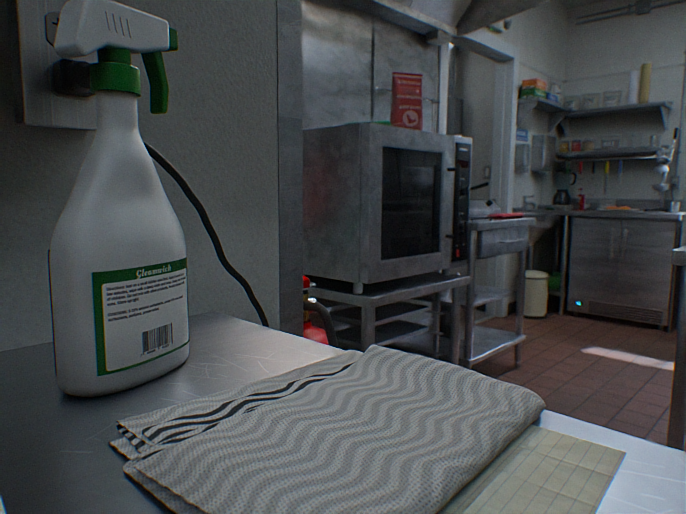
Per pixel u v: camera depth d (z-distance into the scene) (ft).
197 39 1.819
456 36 10.453
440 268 7.527
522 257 9.688
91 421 1.010
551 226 13.631
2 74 1.406
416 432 0.903
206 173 1.894
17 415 1.035
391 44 9.646
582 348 11.261
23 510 0.727
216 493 0.724
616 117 14.873
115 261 1.106
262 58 2.030
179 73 1.781
